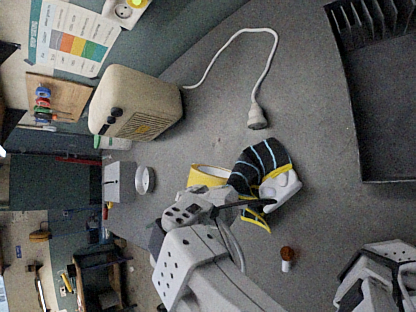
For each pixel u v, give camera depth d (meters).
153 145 0.649
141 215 0.695
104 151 1.155
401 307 0.106
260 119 0.311
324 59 0.257
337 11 0.199
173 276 0.102
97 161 2.271
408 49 0.166
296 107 0.291
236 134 0.382
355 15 0.179
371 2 0.169
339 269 0.226
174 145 0.550
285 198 0.255
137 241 0.716
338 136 0.243
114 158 0.982
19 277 1.997
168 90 0.468
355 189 0.223
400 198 0.180
